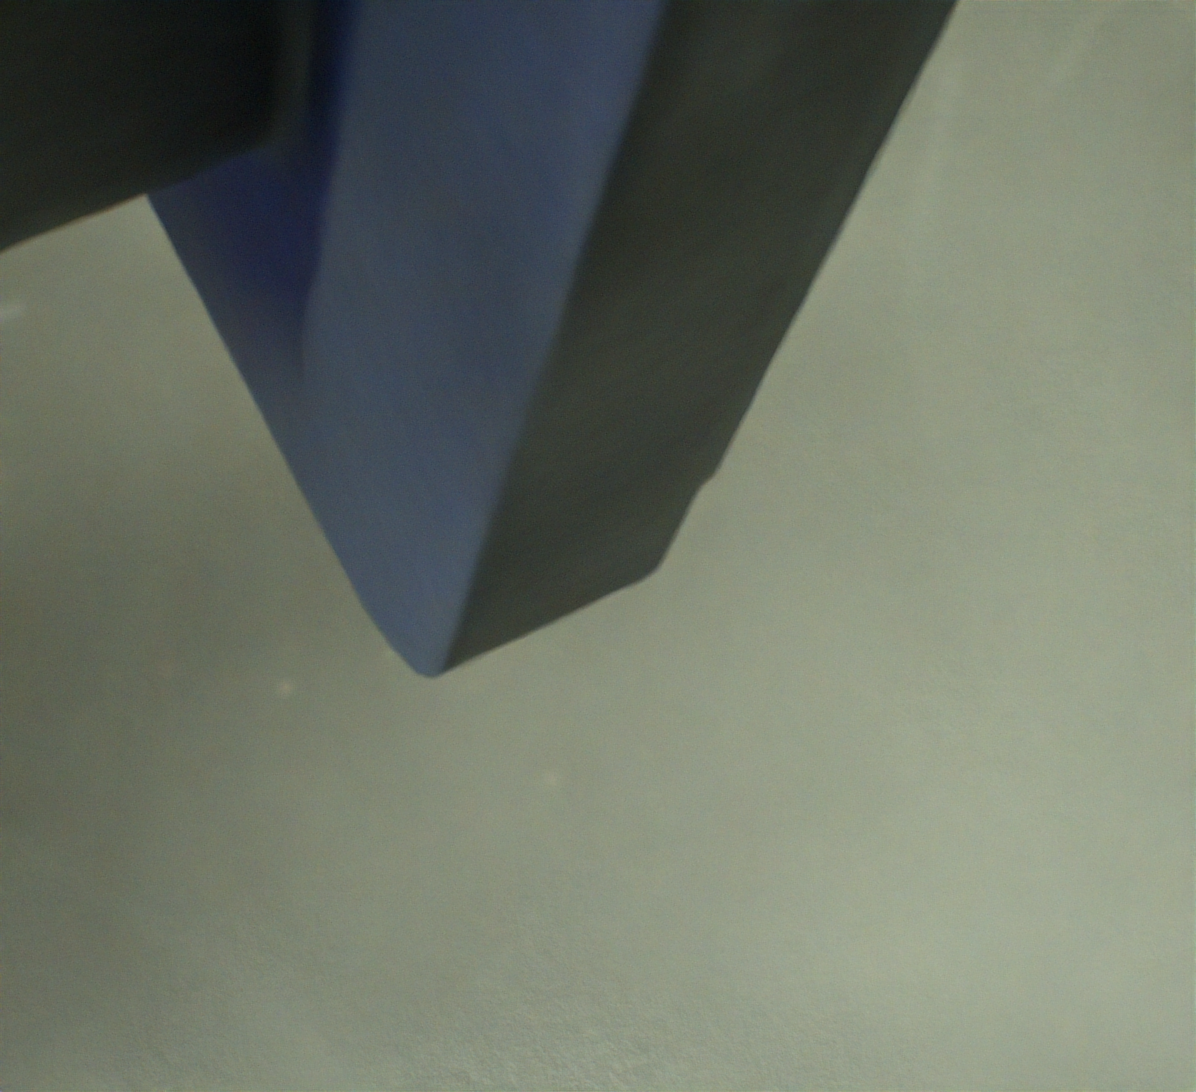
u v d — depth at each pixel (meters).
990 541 0.181
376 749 0.183
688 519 0.184
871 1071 0.172
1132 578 0.179
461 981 0.177
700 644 0.182
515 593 0.057
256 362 0.064
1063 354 0.184
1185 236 0.185
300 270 0.057
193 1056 0.178
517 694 0.182
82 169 0.051
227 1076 0.177
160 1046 0.179
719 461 0.061
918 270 0.187
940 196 0.189
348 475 0.060
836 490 0.183
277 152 0.055
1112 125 0.188
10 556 0.191
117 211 0.197
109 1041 0.179
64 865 0.183
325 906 0.180
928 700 0.178
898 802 0.176
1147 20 0.190
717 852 0.177
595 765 0.180
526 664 0.183
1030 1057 0.170
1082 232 0.186
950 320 0.186
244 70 0.050
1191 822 0.173
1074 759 0.176
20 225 0.052
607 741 0.180
